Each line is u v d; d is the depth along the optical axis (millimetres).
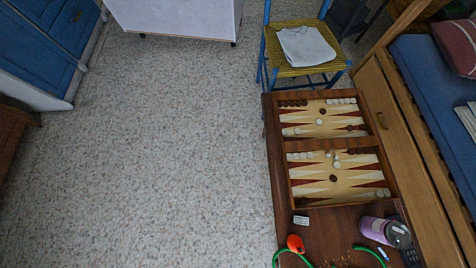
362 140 556
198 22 1066
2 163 805
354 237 479
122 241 813
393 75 879
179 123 1061
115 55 1261
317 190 518
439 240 681
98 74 1191
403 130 821
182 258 796
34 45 853
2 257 765
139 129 1038
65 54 1017
